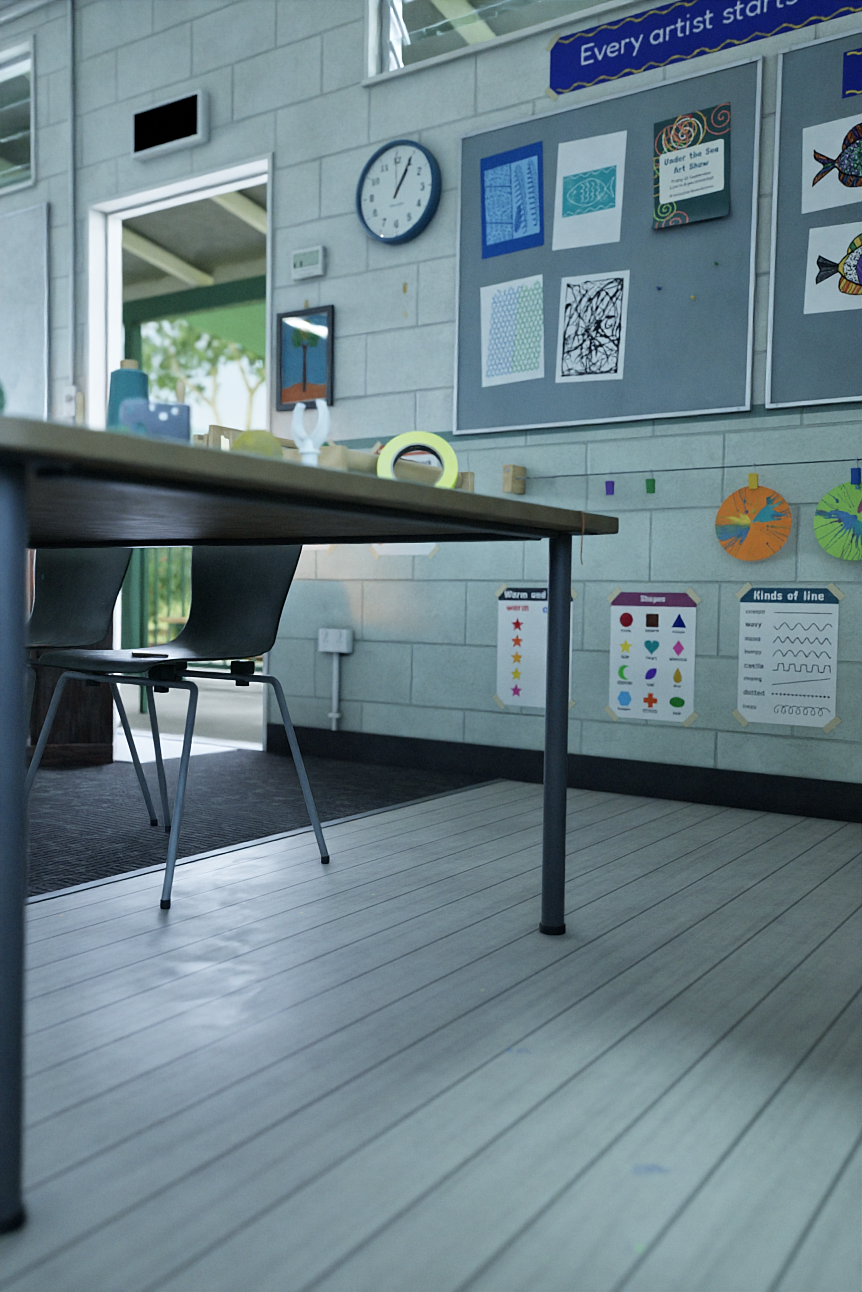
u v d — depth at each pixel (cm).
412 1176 104.3
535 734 328.0
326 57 365.7
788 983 159.1
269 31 379.0
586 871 222.2
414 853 235.2
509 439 330.7
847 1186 104.3
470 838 250.8
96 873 214.5
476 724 339.3
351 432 363.6
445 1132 112.9
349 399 363.8
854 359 274.6
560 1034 138.7
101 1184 102.3
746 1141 112.4
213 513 150.7
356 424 362.4
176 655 226.5
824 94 277.5
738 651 293.6
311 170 370.3
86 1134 111.6
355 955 167.7
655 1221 97.7
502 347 329.8
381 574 358.1
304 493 119.3
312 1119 115.2
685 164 297.3
